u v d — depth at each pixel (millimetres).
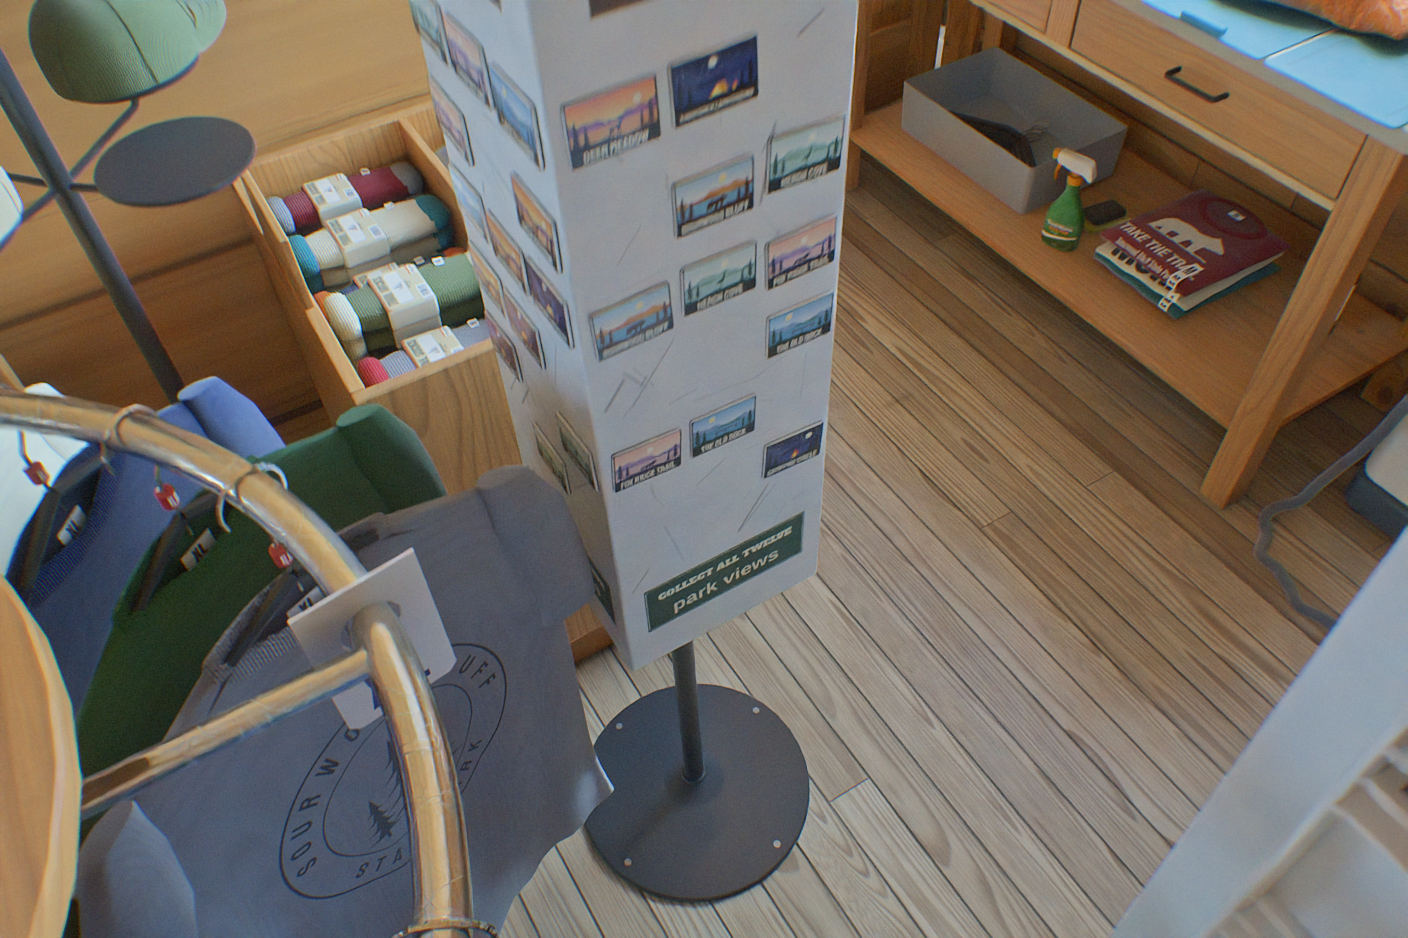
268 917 864
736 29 733
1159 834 1742
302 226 1664
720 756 1823
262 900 847
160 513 896
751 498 1114
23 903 411
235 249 1796
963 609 2034
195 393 941
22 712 465
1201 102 1818
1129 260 2278
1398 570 405
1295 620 1994
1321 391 2121
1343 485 2197
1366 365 2163
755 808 1769
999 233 2482
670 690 1928
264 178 1685
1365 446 1991
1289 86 1633
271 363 1973
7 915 408
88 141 1571
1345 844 480
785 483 1129
